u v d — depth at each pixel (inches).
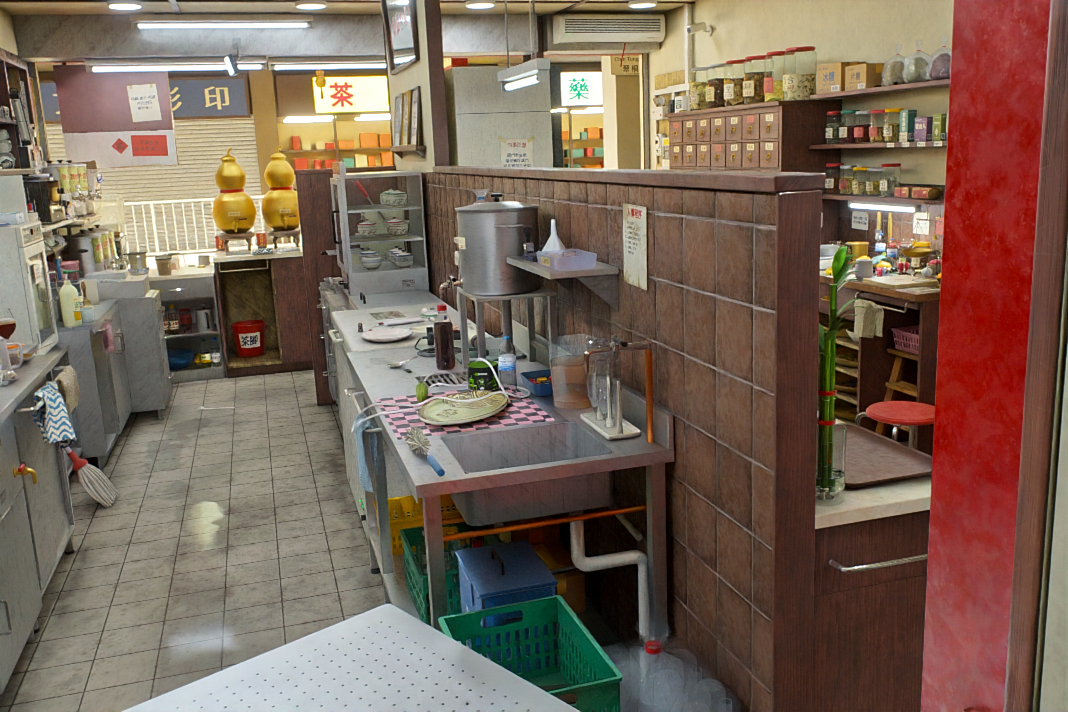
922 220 181.13
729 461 78.08
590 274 96.60
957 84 26.59
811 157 218.54
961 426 27.83
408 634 61.88
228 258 268.65
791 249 67.45
